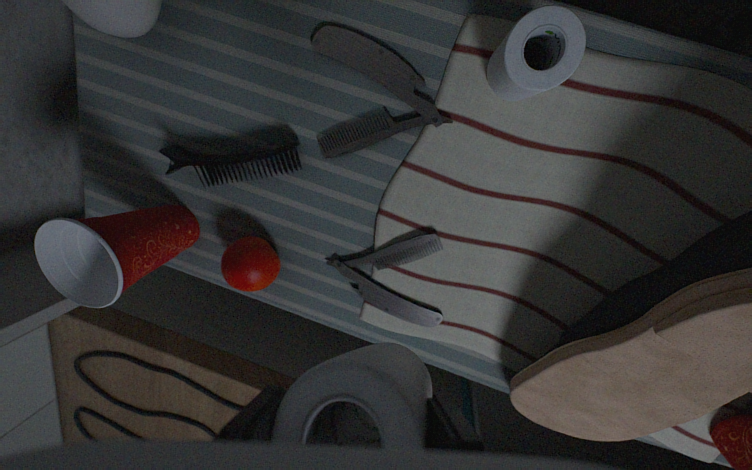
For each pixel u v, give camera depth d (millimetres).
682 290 204
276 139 306
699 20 912
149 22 257
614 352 231
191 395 446
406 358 131
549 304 312
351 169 303
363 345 552
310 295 360
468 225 300
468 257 311
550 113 257
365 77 273
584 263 293
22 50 322
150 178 345
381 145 290
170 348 437
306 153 305
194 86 303
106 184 358
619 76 241
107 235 253
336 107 286
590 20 234
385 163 295
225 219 346
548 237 291
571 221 283
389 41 261
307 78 282
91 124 336
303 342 517
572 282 301
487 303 324
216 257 365
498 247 302
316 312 366
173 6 282
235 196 334
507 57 186
